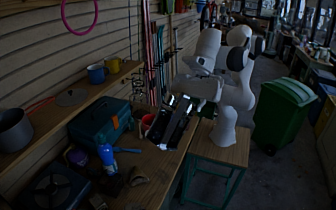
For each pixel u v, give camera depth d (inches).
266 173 67.95
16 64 21.09
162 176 30.71
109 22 39.12
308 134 87.52
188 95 24.03
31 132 19.78
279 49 204.71
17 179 23.24
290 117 62.29
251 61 38.58
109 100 40.50
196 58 22.54
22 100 23.24
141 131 40.75
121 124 38.74
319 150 73.99
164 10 61.05
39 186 23.94
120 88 49.99
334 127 64.12
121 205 25.51
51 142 30.34
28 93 24.16
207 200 59.17
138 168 31.63
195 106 24.53
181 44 94.52
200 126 50.37
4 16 17.30
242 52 24.71
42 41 24.64
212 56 24.49
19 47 20.81
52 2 23.08
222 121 40.92
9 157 16.68
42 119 23.31
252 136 85.13
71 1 26.48
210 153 41.87
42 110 25.21
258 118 79.36
